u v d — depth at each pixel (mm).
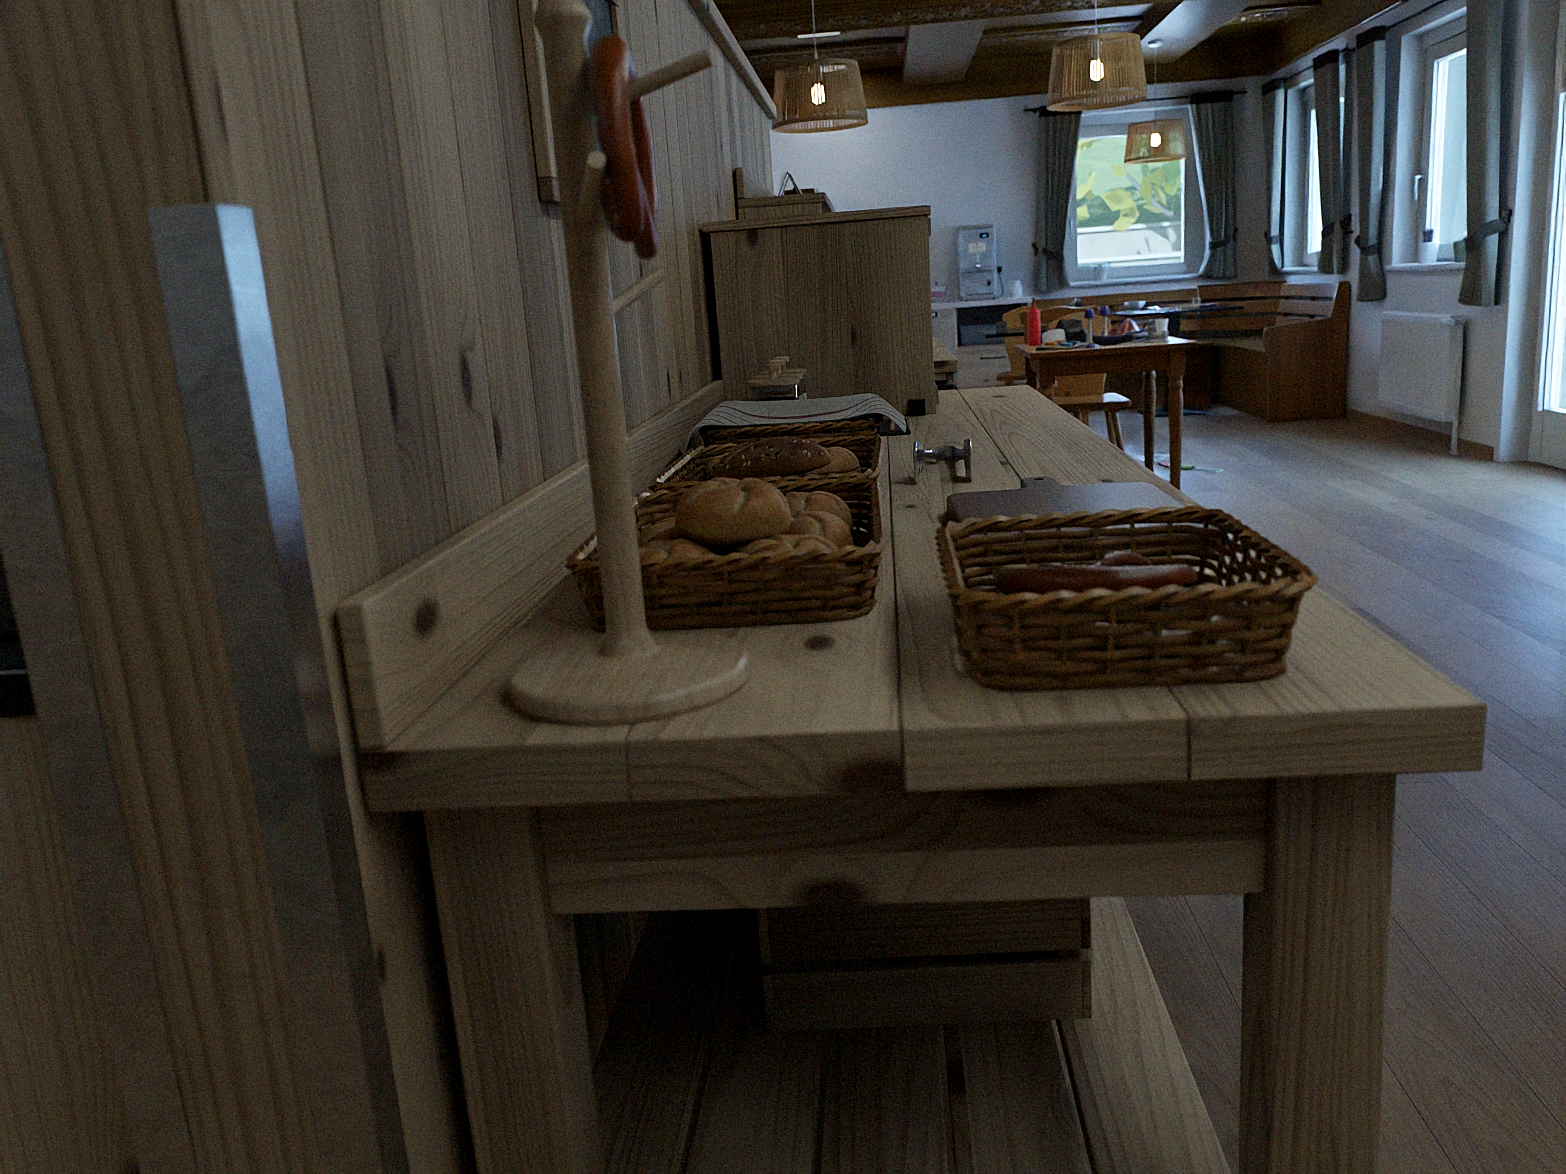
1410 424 7247
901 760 721
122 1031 741
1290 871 763
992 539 977
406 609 783
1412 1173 1508
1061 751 712
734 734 725
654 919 1387
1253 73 9429
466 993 824
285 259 694
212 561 666
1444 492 5575
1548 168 5884
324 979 723
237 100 650
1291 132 9150
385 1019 773
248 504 657
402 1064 794
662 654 815
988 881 794
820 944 1137
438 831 797
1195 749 706
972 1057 1101
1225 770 708
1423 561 4396
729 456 1394
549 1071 834
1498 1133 1565
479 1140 851
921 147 9759
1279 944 775
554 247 1271
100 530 668
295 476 692
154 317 638
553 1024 825
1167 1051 1090
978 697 758
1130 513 967
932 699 761
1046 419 2142
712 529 1005
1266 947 791
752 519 1006
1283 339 8160
